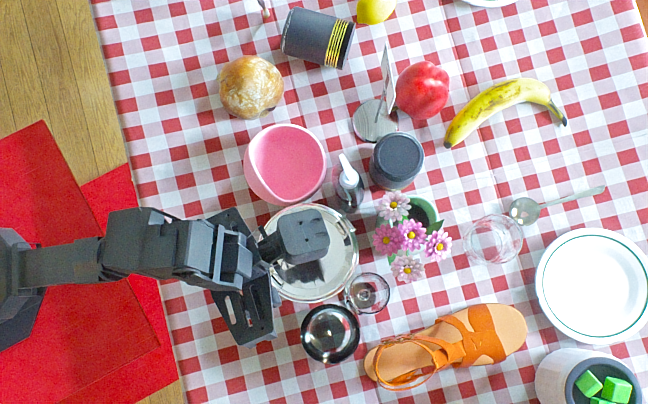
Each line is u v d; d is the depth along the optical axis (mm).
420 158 1090
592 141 1189
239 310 793
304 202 1186
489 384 1144
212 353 1147
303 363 1152
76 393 1850
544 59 1210
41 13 1995
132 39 1215
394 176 1088
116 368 1233
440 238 932
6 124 1956
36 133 1288
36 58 1979
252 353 1152
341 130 1201
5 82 1971
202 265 709
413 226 934
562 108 1199
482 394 1143
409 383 1146
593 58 1203
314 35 1147
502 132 1197
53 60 1978
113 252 743
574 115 1196
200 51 1221
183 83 1212
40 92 1967
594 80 1199
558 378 1033
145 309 1874
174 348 1142
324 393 1146
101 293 1250
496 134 1196
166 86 1208
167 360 1857
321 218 774
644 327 1151
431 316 1159
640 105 1186
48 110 1960
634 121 1185
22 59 1979
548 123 1197
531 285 1163
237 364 1148
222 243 737
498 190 1184
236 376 1145
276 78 1169
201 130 1202
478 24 1221
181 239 703
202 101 1209
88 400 1847
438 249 932
